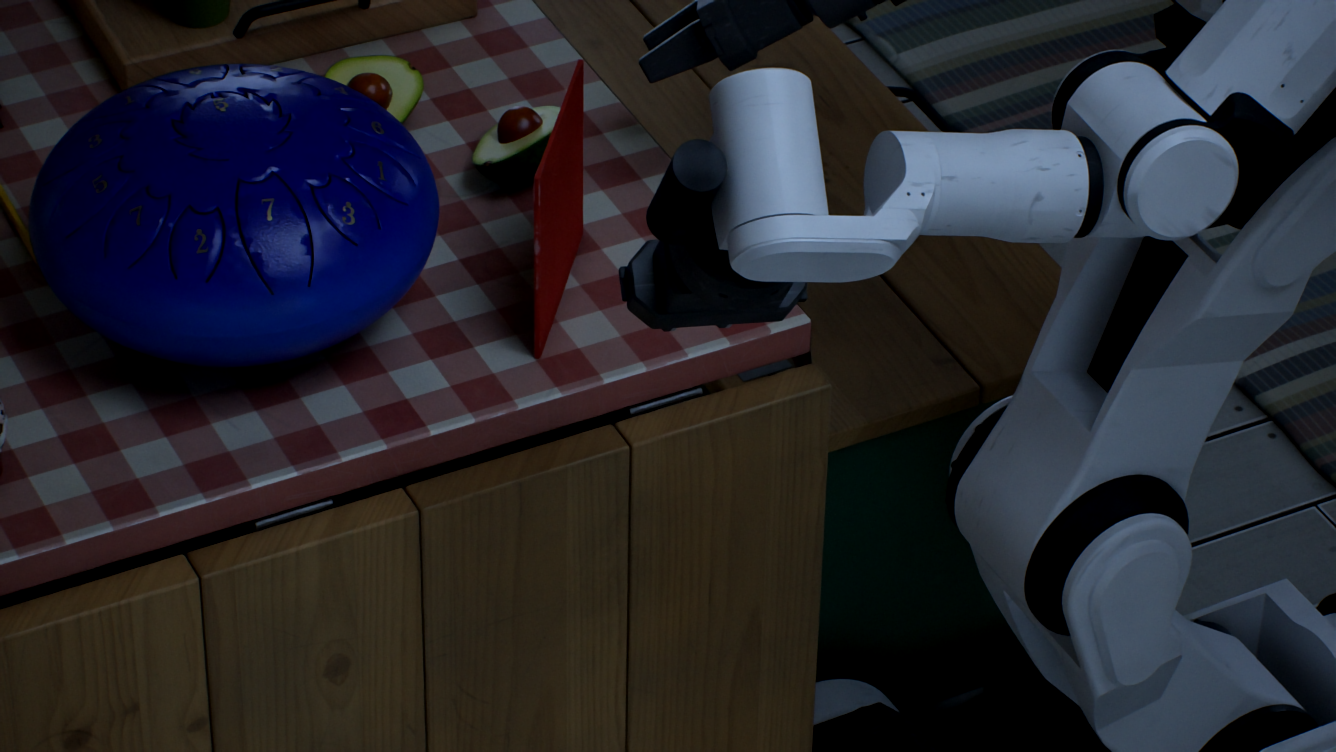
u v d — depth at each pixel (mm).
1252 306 2844
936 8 4645
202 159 2791
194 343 2763
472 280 2950
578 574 2905
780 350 2921
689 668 3022
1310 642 3271
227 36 3147
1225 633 3267
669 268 2539
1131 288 2942
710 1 2938
